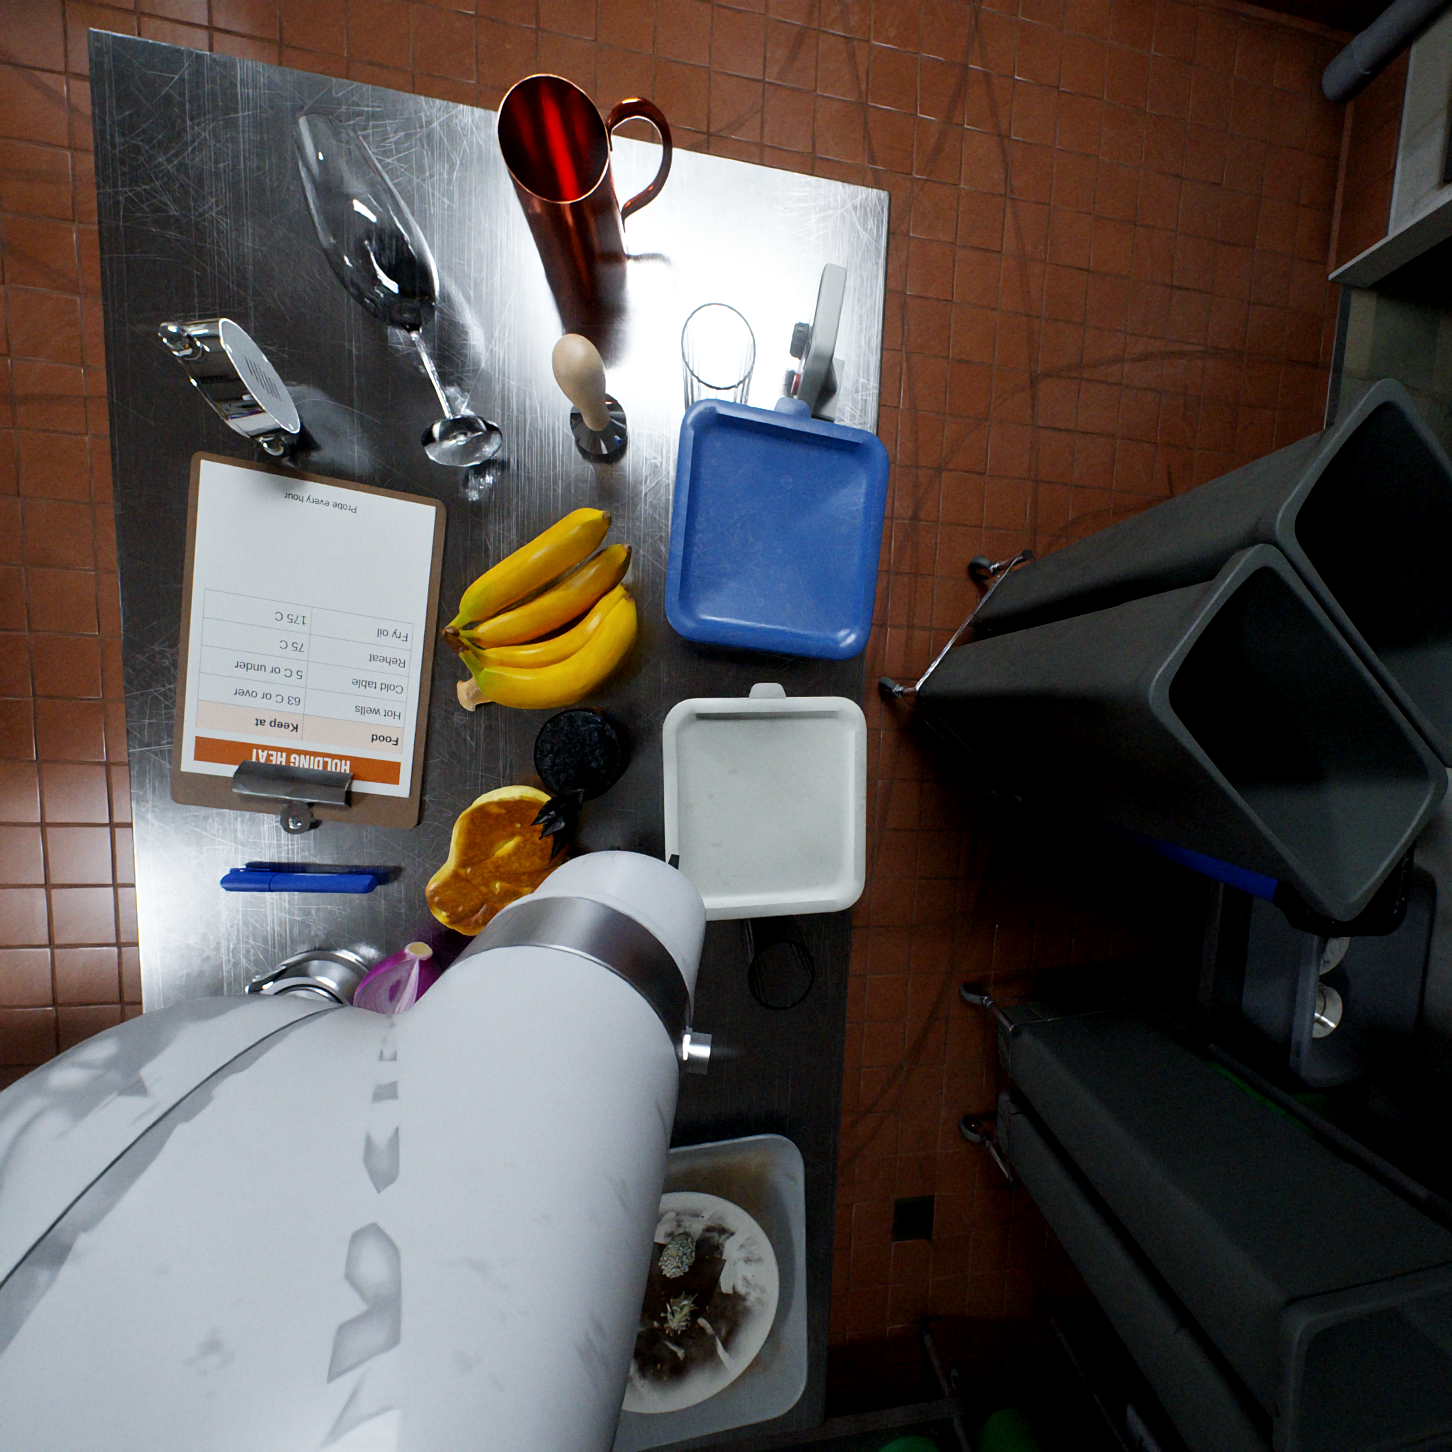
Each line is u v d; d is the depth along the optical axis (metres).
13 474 1.115
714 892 0.400
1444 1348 0.826
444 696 0.448
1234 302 1.508
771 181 0.453
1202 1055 1.389
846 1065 1.525
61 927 1.199
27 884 1.182
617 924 0.127
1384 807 0.683
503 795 0.420
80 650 1.160
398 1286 0.057
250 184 0.398
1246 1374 0.779
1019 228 1.393
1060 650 0.824
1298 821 0.758
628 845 0.483
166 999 0.436
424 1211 0.064
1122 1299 1.020
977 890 1.542
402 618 0.434
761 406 0.468
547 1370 0.058
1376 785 0.701
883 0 1.297
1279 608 0.625
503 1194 0.068
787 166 1.295
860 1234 1.579
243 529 0.412
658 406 0.455
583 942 0.116
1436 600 0.720
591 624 0.417
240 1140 0.067
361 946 0.455
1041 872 1.569
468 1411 0.052
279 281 0.406
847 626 0.398
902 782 1.479
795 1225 0.526
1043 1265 1.692
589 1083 0.088
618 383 0.448
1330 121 1.505
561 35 1.201
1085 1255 1.122
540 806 0.417
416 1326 0.055
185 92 0.387
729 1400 0.537
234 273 0.401
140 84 0.383
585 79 1.213
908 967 1.530
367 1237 0.060
